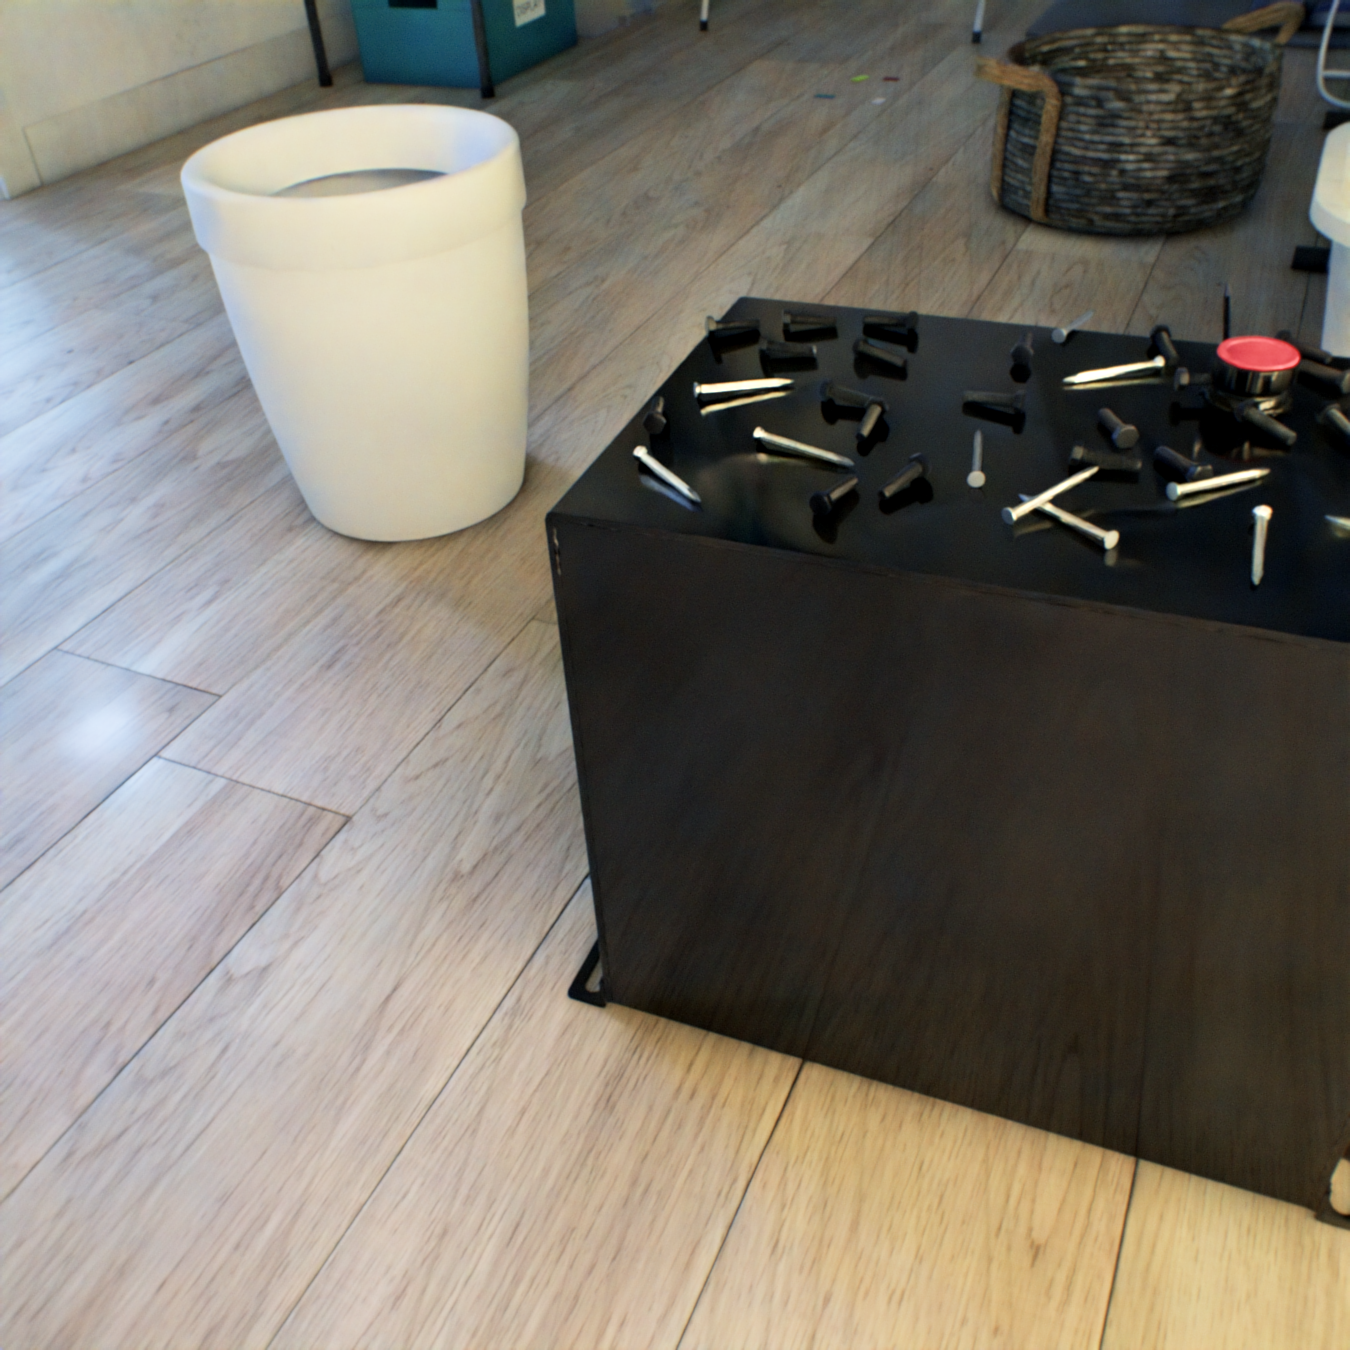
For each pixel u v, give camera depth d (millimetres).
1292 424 584
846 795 592
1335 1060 576
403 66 2566
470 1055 748
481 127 1135
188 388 1497
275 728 995
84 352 1596
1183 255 1662
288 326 1054
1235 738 497
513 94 2486
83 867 886
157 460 1358
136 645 1093
